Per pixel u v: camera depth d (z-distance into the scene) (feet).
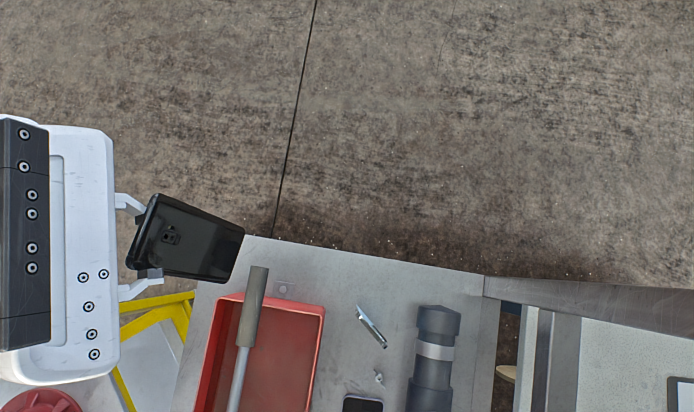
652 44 5.936
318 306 2.456
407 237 5.477
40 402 2.748
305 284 2.551
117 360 1.039
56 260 0.979
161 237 1.241
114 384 2.815
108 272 1.062
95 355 0.995
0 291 0.665
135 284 1.164
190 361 2.476
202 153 5.687
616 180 5.596
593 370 2.395
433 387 2.118
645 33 5.967
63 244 0.998
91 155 1.088
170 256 1.293
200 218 1.386
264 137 5.723
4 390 2.793
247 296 1.840
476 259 5.423
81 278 1.007
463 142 5.698
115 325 1.052
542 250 5.439
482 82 5.849
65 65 5.920
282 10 6.055
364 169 5.639
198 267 1.428
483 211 5.532
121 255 5.452
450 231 5.488
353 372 2.461
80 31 6.011
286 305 2.230
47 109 5.807
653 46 5.931
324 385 2.449
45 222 0.752
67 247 0.997
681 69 5.868
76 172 1.049
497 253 5.435
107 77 5.886
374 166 5.645
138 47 5.964
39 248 0.732
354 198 5.570
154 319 4.614
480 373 2.475
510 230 5.486
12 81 5.881
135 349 4.243
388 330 2.501
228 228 1.542
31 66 5.920
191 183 5.615
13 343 0.662
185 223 1.325
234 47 5.957
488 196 5.567
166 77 5.882
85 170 1.068
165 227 1.249
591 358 2.406
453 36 5.972
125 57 5.938
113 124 5.765
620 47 5.931
